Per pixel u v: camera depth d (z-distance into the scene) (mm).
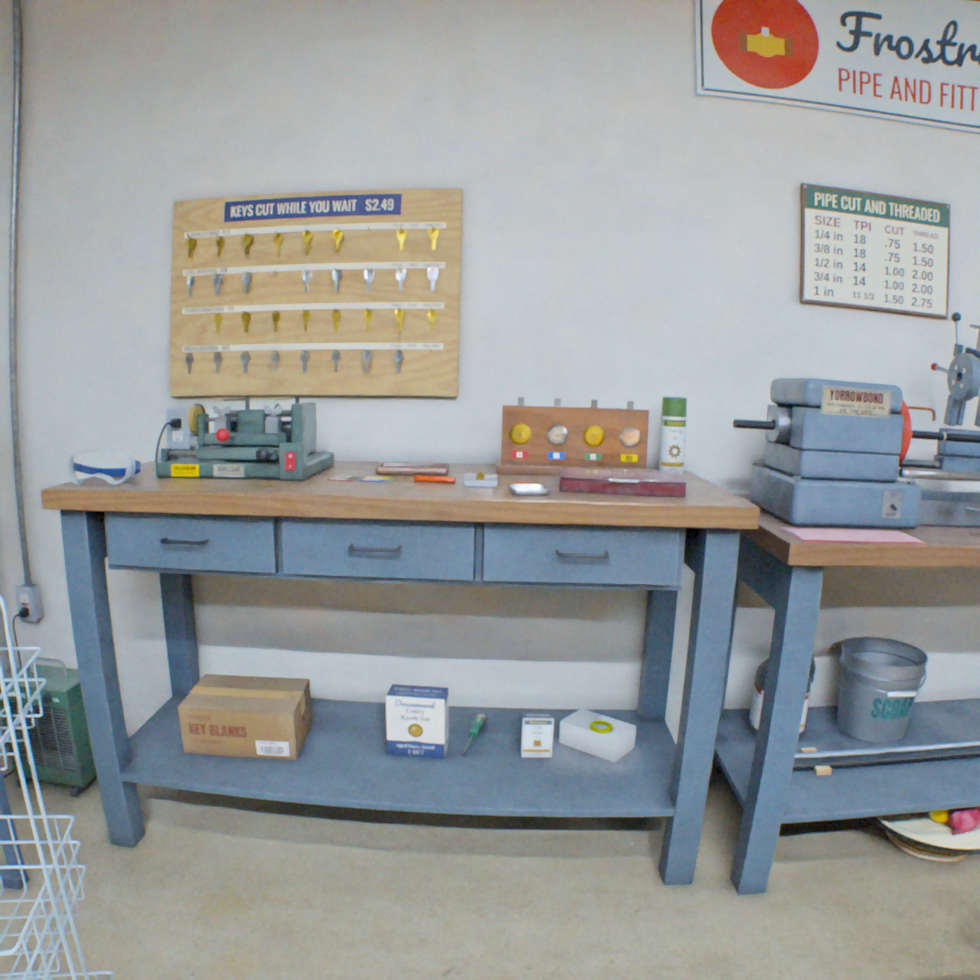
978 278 1825
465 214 1847
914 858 1589
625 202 1829
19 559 2063
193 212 1835
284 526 1431
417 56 1765
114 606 2079
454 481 1570
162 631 2089
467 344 1912
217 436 1547
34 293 1906
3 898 1343
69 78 1782
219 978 1218
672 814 1539
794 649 1402
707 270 1856
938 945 1284
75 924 1303
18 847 1387
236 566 1449
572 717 1867
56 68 1776
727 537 1414
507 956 1344
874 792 1549
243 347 1902
